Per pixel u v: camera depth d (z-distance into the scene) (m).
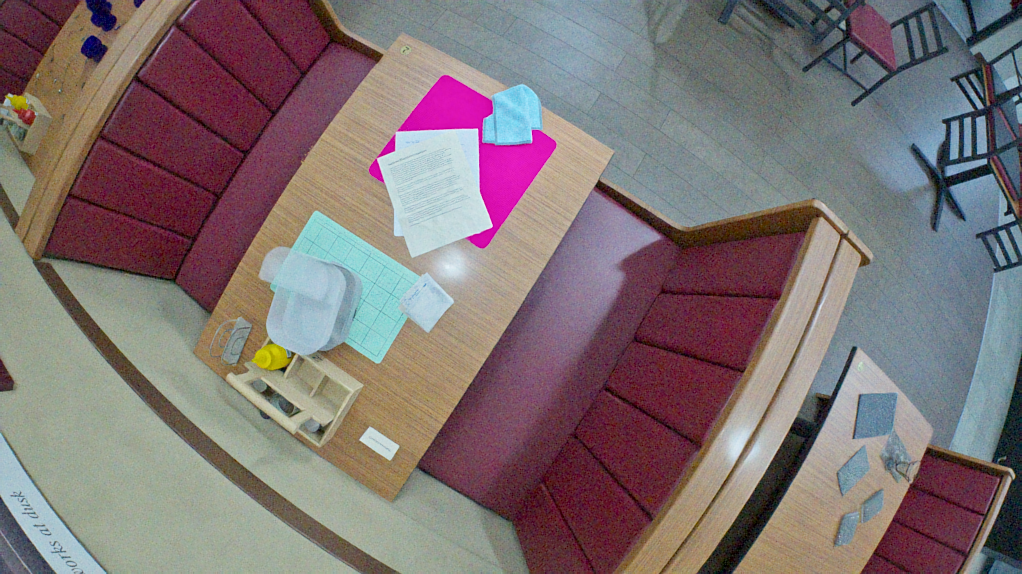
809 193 1.803
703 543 0.665
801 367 0.687
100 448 0.494
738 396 0.692
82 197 0.799
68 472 0.400
